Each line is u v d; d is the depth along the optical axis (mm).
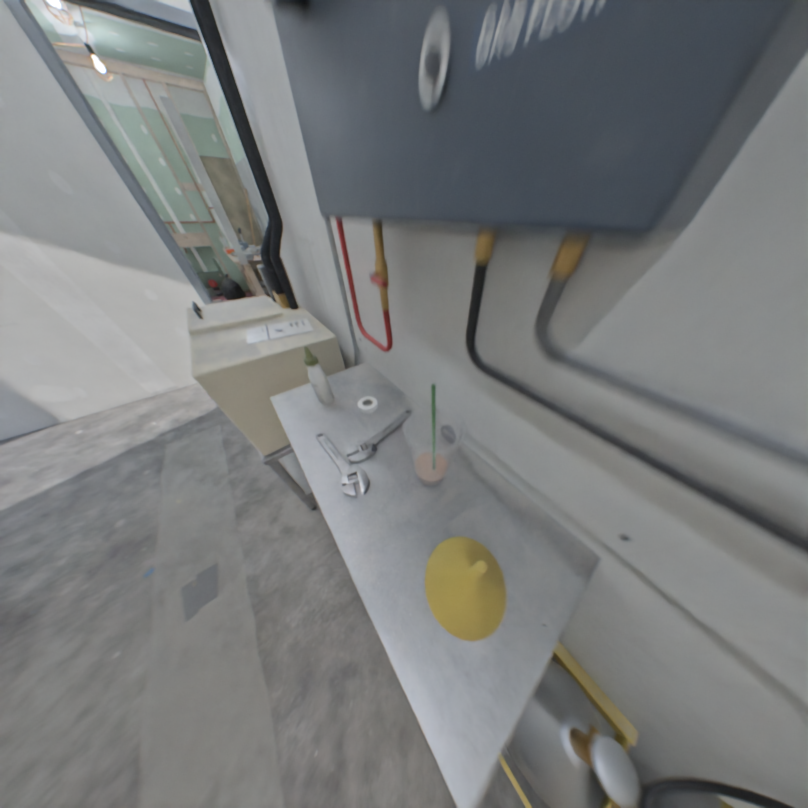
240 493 1324
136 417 1792
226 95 619
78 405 1748
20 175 1177
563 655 554
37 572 1030
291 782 659
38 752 692
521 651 270
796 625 188
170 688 786
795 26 74
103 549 1102
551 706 434
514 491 423
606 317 197
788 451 132
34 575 1022
